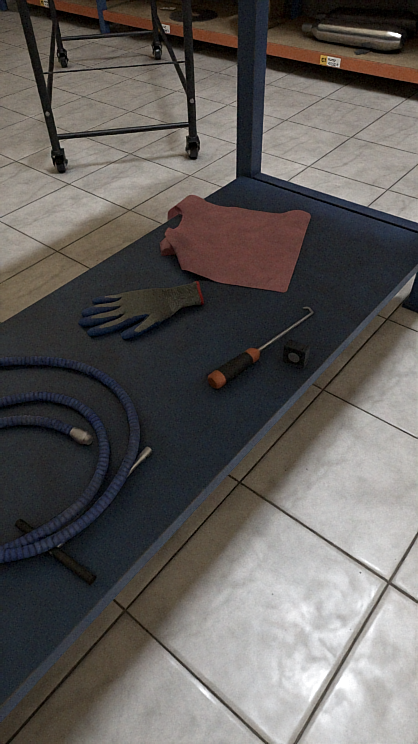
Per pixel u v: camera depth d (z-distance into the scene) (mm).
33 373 945
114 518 741
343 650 801
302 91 2431
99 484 765
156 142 2102
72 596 669
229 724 742
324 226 1255
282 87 2476
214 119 2243
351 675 778
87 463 807
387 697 759
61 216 1725
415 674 777
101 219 1704
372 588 863
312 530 937
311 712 749
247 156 1406
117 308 1047
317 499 978
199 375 929
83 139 2142
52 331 1023
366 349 1249
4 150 2088
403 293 1391
